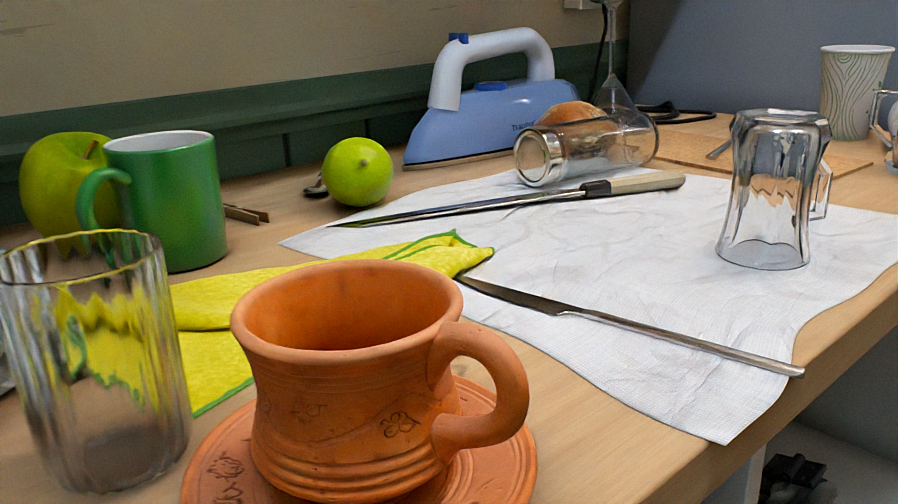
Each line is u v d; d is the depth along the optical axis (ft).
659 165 2.593
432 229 1.993
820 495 2.874
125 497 0.970
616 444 1.043
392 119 3.079
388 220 2.046
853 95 2.782
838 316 1.406
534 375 1.234
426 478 0.839
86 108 2.238
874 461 3.301
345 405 0.782
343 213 2.171
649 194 2.242
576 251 1.791
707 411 1.109
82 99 2.239
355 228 2.022
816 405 3.512
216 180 1.769
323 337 0.996
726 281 1.582
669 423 1.083
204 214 1.735
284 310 0.947
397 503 0.908
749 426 1.136
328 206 2.247
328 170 2.105
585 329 1.386
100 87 2.266
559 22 3.639
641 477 0.972
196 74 2.460
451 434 0.828
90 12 2.194
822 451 3.384
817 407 3.511
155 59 2.357
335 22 2.773
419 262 1.636
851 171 2.392
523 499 0.857
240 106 2.533
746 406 1.118
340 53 2.823
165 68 2.386
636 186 2.227
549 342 1.340
